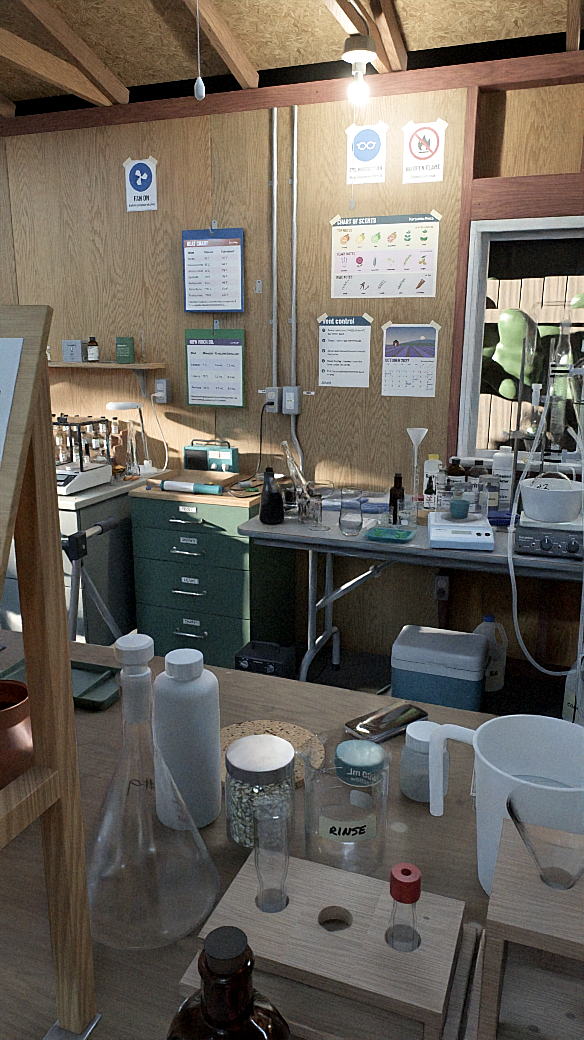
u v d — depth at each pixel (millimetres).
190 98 3021
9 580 3006
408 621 3212
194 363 3258
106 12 2745
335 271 2975
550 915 480
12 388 411
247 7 2642
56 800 482
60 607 467
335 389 3088
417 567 3141
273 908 643
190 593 2929
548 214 2660
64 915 512
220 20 2688
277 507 2528
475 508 2797
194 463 3279
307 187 2938
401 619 3222
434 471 2883
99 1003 565
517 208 2691
